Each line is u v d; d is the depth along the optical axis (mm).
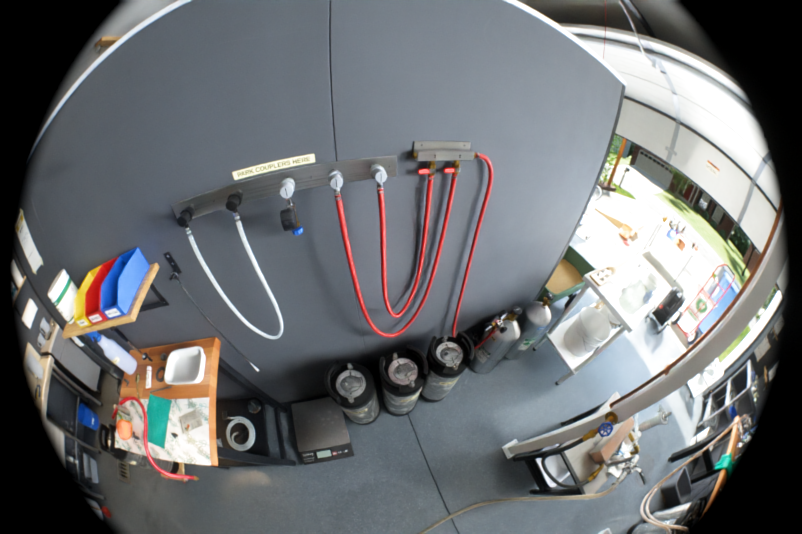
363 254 713
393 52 352
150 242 398
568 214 948
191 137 313
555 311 1971
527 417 1277
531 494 863
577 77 455
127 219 322
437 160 545
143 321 524
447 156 544
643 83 931
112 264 341
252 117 353
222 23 175
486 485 965
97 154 165
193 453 383
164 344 635
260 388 1101
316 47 300
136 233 359
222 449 502
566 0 585
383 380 931
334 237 635
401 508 882
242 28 206
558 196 833
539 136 601
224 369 751
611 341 964
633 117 1496
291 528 694
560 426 1185
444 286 975
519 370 1554
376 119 454
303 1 212
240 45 233
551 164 699
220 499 696
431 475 1042
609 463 495
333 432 1179
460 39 352
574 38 341
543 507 769
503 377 1521
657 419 451
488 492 927
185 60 190
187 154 331
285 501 829
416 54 366
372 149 502
